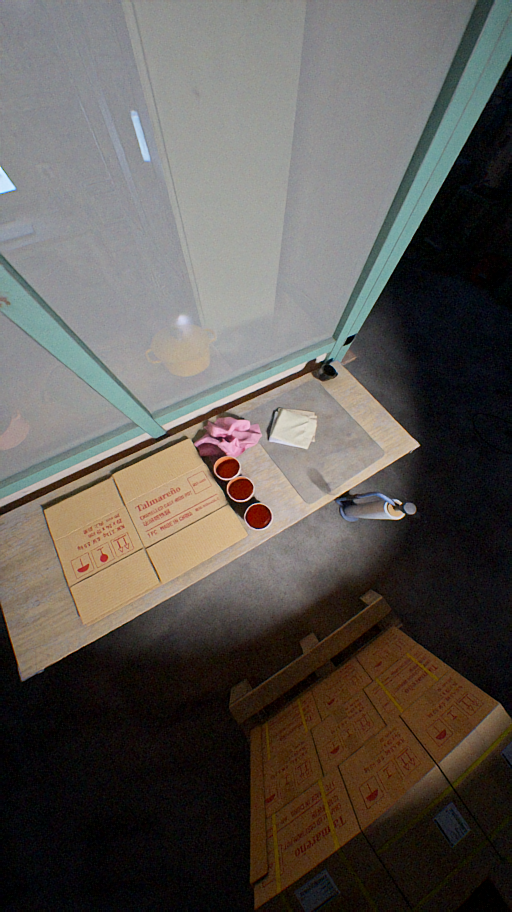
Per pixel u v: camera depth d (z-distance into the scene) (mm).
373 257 578
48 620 589
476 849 500
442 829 522
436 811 539
